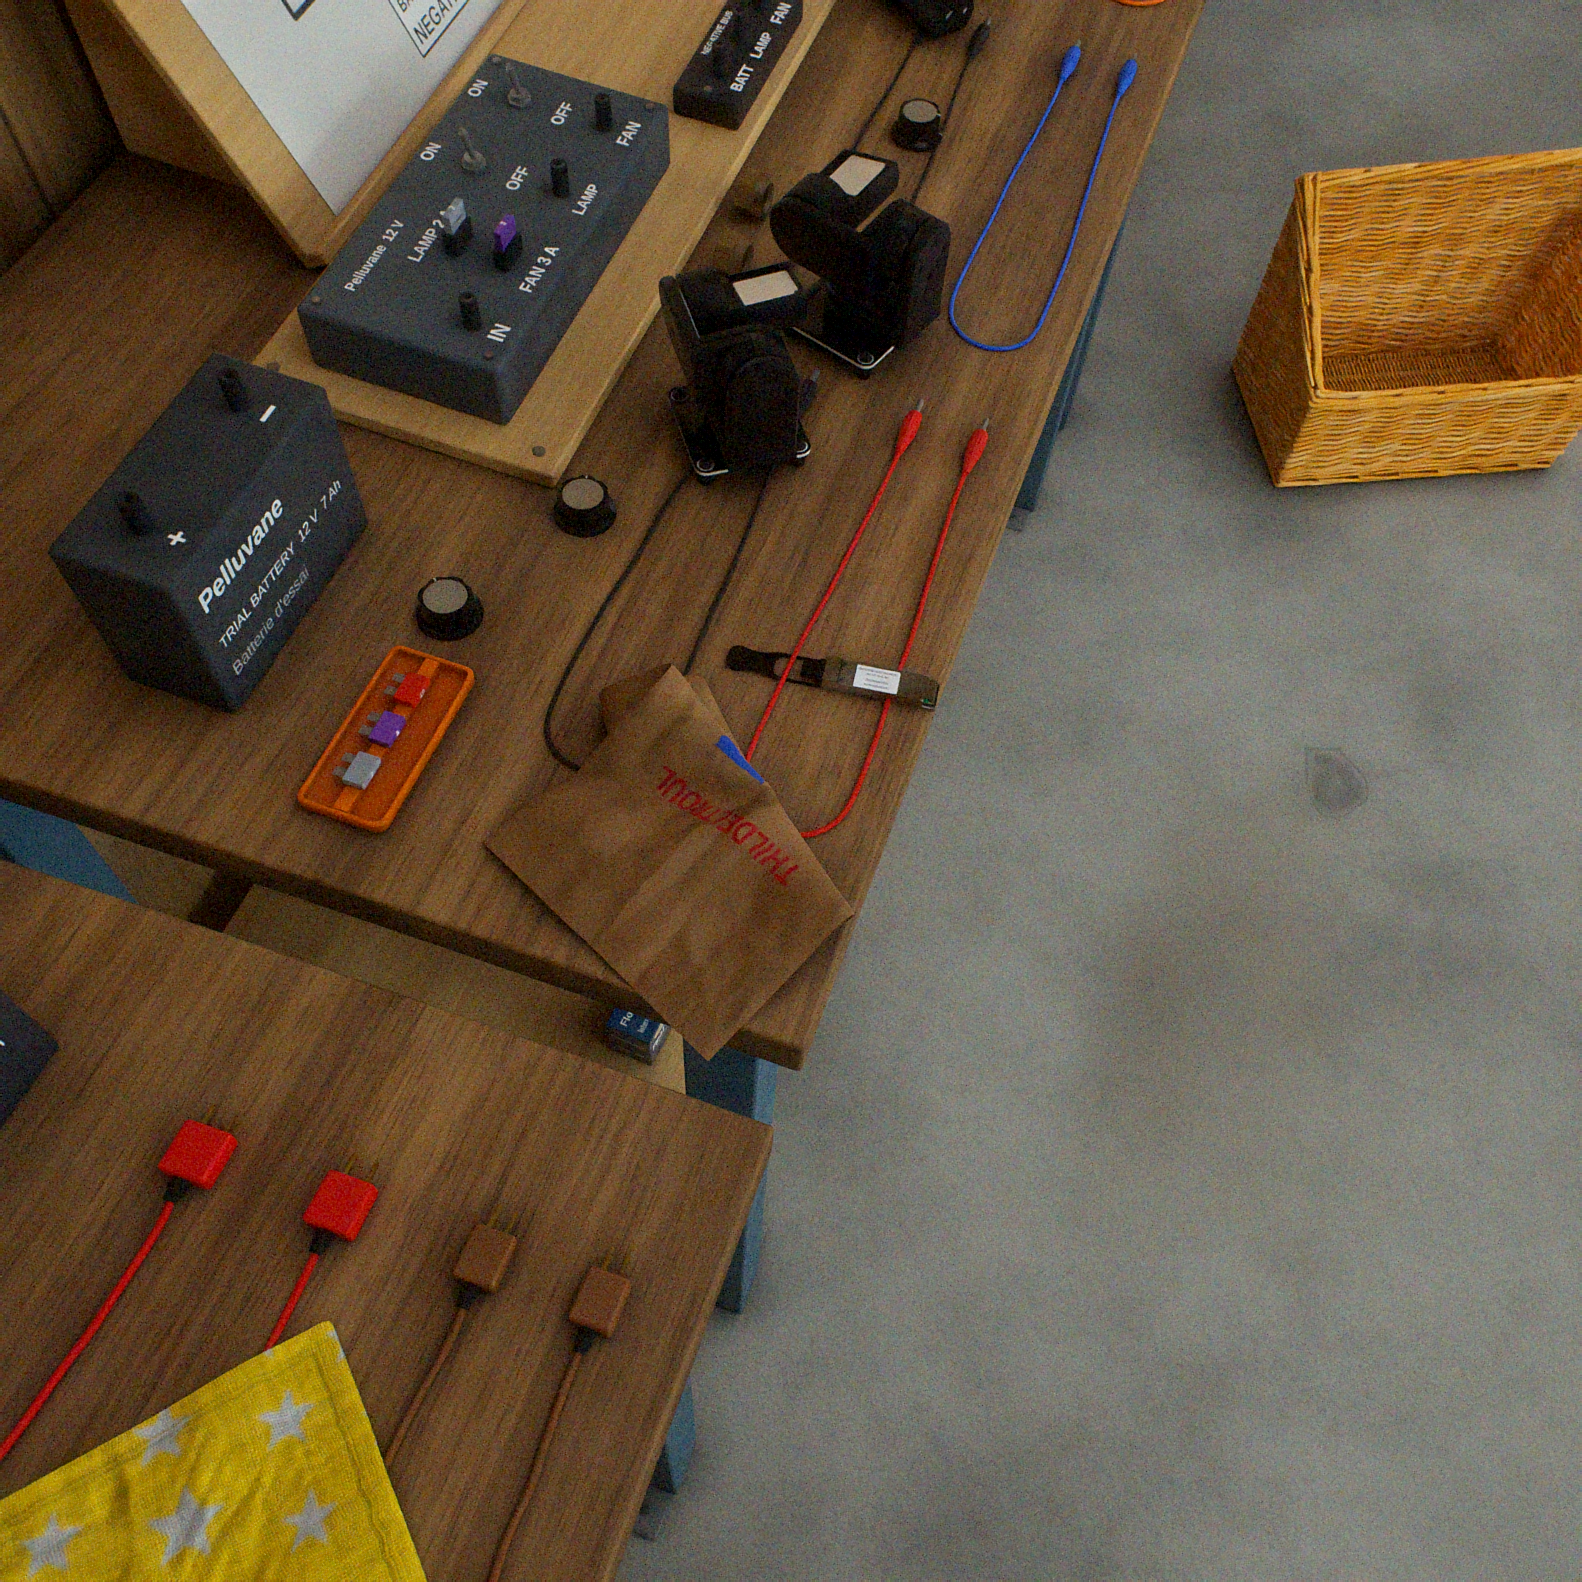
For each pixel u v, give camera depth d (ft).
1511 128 8.367
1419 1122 5.378
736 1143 2.261
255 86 3.043
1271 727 6.241
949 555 2.890
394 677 2.623
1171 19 3.815
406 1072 2.294
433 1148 2.235
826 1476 4.679
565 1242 2.174
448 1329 2.106
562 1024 4.563
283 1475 2.004
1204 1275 5.055
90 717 2.597
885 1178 5.162
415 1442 2.033
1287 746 6.195
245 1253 2.148
